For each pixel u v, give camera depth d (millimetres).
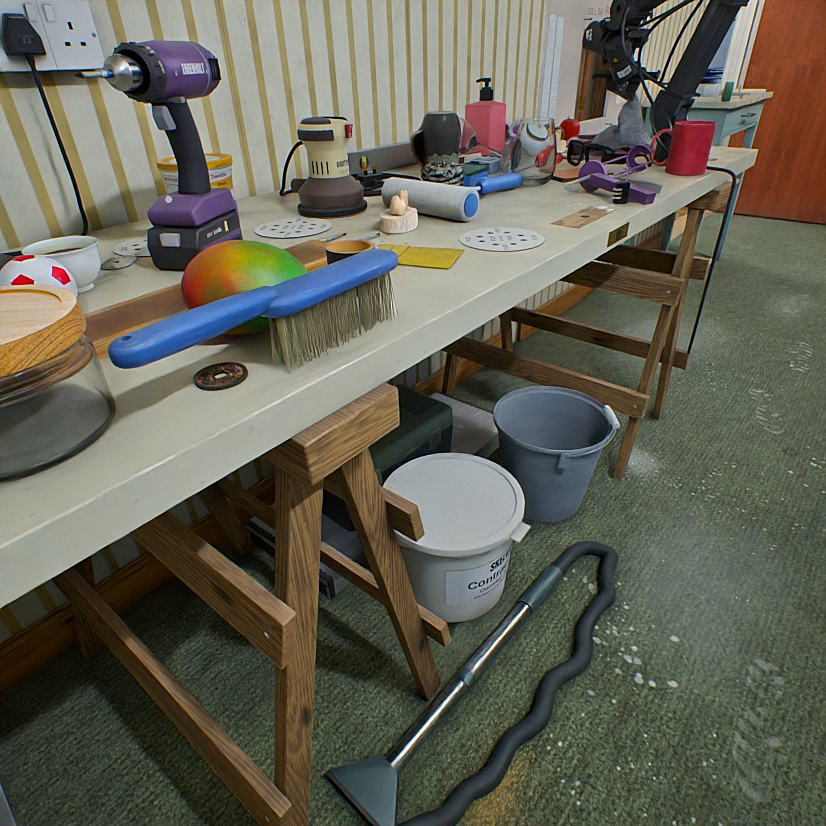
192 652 1136
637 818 868
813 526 1385
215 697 1054
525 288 695
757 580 1250
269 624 555
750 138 2805
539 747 961
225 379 462
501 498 1137
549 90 1888
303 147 1210
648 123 2508
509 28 1617
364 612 1207
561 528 1404
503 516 1093
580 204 973
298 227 882
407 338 539
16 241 864
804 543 1339
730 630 1144
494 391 1987
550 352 2235
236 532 1308
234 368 476
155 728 1008
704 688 1042
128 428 408
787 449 1653
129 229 912
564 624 1167
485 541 1034
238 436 416
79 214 919
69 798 915
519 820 870
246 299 420
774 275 2916
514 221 886
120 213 967
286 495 509
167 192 1017
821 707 1006
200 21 964
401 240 811
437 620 885
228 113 1056
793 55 3429
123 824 881
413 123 1444
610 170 1245
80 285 649
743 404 1869
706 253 3262
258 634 575
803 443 1676
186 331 381
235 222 766
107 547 1164
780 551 1320
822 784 901
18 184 842
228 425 408
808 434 1714
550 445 1543
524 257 726
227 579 588
